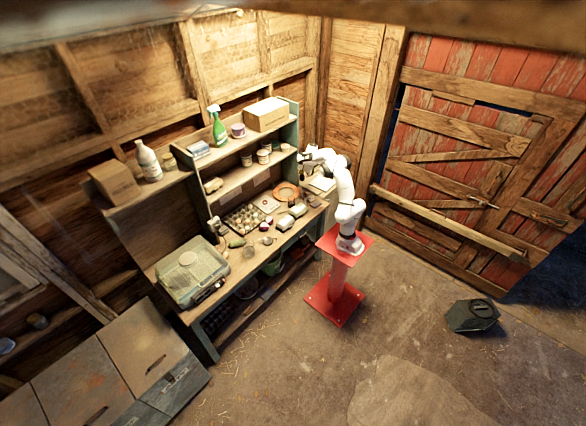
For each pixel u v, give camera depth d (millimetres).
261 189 2595
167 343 1731
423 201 2564
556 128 1656
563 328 2444
